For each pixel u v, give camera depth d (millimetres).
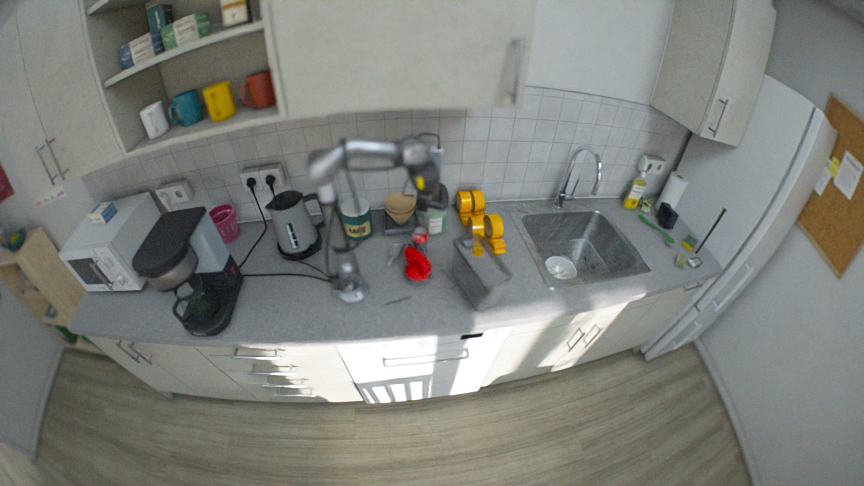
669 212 1144
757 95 623
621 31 794
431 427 1396
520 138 1105
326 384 1167
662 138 1136
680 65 766
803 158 460
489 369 1254
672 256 1054
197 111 658
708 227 1074
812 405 445
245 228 1180
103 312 793
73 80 372
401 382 1193
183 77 720
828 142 378
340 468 1215
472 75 629
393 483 1172
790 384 675
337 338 819
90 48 344
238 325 831
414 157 660
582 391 1489
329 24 509
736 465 834
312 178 608
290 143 1004
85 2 252
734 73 573
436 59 596
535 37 831
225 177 1046
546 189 1300
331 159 597
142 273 553
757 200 752
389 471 1218
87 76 390
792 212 676
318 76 587
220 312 814
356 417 1428
